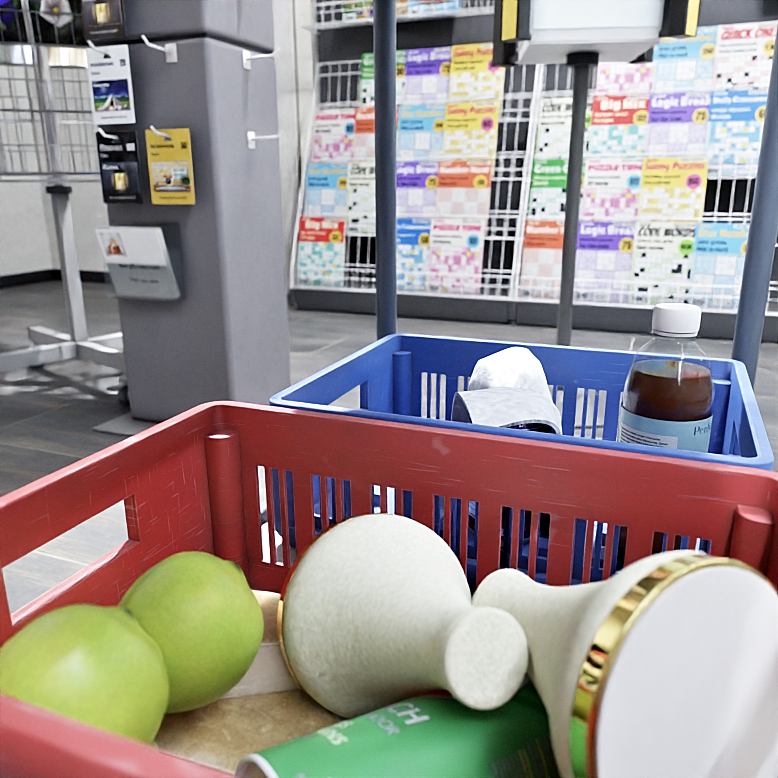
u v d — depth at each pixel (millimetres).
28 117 3594
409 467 435
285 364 1609
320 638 333
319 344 2290
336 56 2876
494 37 1608
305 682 343
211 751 327
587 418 1534
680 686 233
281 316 1570
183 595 301
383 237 815
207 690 305
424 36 2724
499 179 2600
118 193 1359
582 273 2475
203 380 1445
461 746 271
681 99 2373
